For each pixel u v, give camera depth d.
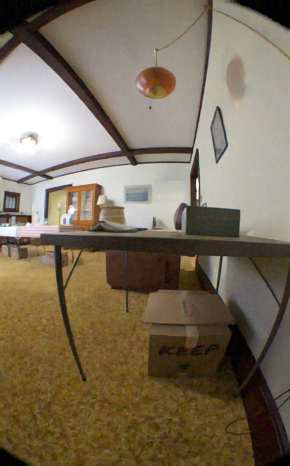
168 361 0.498
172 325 0.551
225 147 0.878
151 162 3.669
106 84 1.058
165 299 0.777
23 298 1.062
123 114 1.742
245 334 0.537
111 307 1.217
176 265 1.418
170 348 0.489
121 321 1.017
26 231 2.142
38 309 0.966
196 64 0.696
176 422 0.252
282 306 0.277
